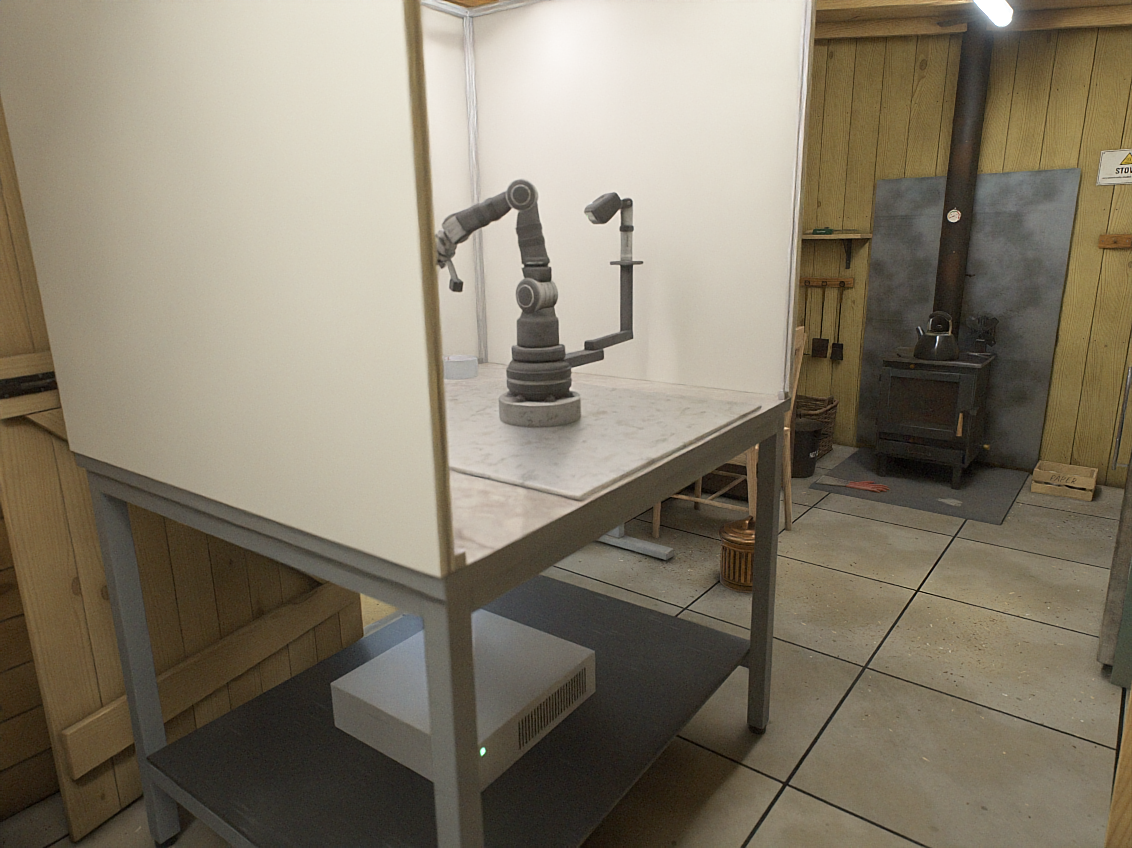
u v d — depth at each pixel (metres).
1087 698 2.075
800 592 2.687
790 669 2.222
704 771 1.812
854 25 3.720
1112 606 2.118
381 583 0.957
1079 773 1.796
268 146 0.880
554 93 1.957
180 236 1.033
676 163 1.799
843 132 4.126
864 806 1.699
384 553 0.914
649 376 1.966
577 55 1.895
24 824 1.698
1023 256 3.710
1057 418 3.791
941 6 3.328
